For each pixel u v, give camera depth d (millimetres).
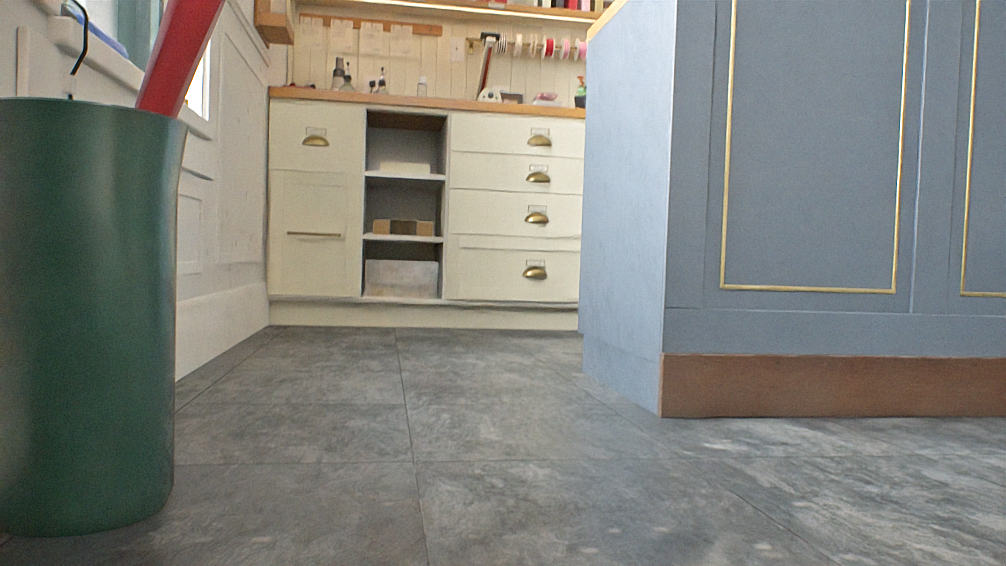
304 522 793
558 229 2999
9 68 886
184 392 1479
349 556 709
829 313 1449
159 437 792
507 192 2957
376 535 764
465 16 3414
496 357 2161
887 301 1478
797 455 1151
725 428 1324
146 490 776
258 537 747
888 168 1467
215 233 1993
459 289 2939
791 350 1438
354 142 2846
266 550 716
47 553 691
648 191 1486
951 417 1499
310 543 737
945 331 1495
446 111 2922
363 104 2866
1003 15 1498
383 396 1510
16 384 717
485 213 2945
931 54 1465
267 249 2825
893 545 787
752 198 1420
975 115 1496
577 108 2993
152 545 718
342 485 924
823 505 912
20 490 718
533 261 2984
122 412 749
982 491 994
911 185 1477
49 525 722
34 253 711
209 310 1901
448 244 2924
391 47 3381
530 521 820
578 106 3068
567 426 1296
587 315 1900
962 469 1103
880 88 1457
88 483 731
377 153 3409
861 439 1275
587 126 1953
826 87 1437
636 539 778
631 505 886
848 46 1442
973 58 1488
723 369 1408
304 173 2819
